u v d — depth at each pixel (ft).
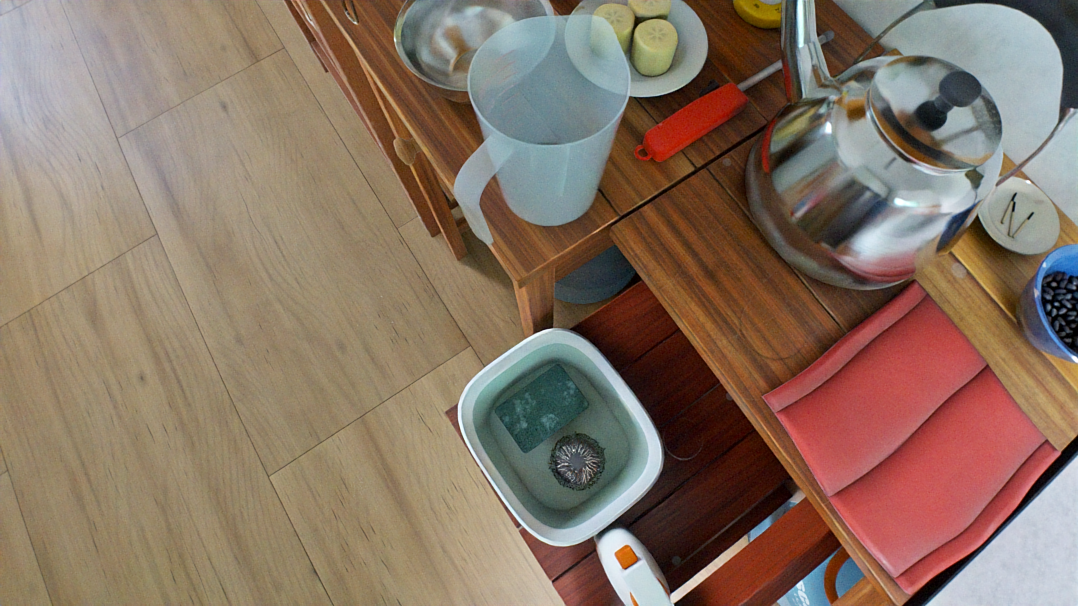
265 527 3.927
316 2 2.168
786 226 1.355
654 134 1.575
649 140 1.571
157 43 5.361
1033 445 1.330
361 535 3.918
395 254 4.614
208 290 4.511
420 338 4.387
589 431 2.252
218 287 4.519
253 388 4.253
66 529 3.900
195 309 4.457
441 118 1.664
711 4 1.816
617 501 1.959
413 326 4.418
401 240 4.654
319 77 5.201
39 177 4.866
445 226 3.918
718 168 1.611
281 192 4.802
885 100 1.116
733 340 1.447
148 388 4.245
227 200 4.779
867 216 1.187
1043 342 1.342
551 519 2.028
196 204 4.768
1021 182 1.563
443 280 4.542
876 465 1.328
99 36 5.402
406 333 4.400
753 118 1.668
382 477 4.050
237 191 4.808
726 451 2.244
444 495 4.013
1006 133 1.608
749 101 1.694
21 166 4.905
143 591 3.774
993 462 1.321
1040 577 1.243
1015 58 1.466
